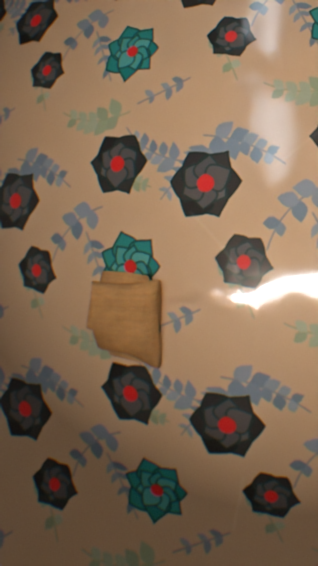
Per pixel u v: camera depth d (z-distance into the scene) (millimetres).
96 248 457
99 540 355
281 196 462
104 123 501
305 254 442
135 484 373
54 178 485
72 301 440
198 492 369
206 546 349
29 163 493
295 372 407
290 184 465
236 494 367
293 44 513
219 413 397
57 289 445
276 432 388
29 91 524
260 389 404
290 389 402
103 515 362
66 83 522
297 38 515
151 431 392
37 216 472
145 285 413
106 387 409
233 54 515
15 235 467
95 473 377
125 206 469
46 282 448
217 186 469
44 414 399
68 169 487
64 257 456
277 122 486
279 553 344
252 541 349
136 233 460
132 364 416
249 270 441
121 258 452
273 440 386
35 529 361
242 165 475
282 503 362
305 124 483
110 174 482
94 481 374
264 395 401
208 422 394
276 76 503
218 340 421
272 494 366
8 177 490
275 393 402
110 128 499
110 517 361
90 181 481
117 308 395
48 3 566
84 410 401
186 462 381
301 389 401
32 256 458
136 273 446
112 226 463
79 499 368
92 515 363
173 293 438
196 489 370
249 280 438
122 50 529
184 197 468
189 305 433
